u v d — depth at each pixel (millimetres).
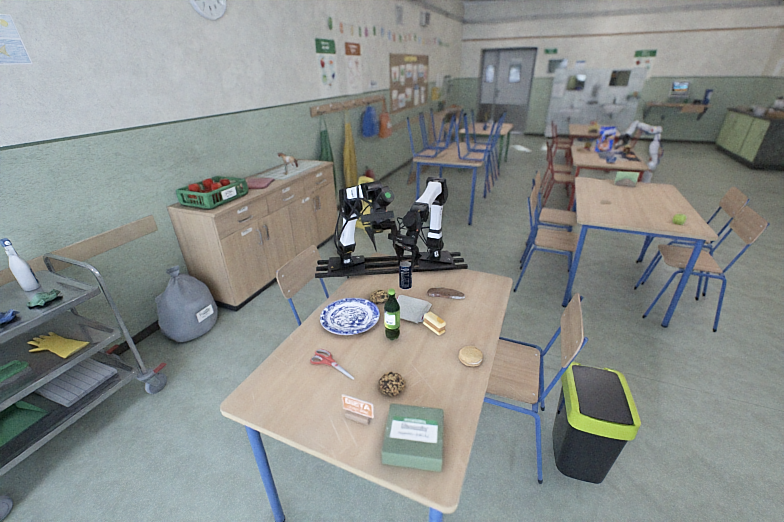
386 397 1197
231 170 3114
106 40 2104
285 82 3547
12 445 1633
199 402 2119
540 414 2007
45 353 1767
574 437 1566
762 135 6169
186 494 1661
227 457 1816
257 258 2953
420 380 1259
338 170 4756
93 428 1976
